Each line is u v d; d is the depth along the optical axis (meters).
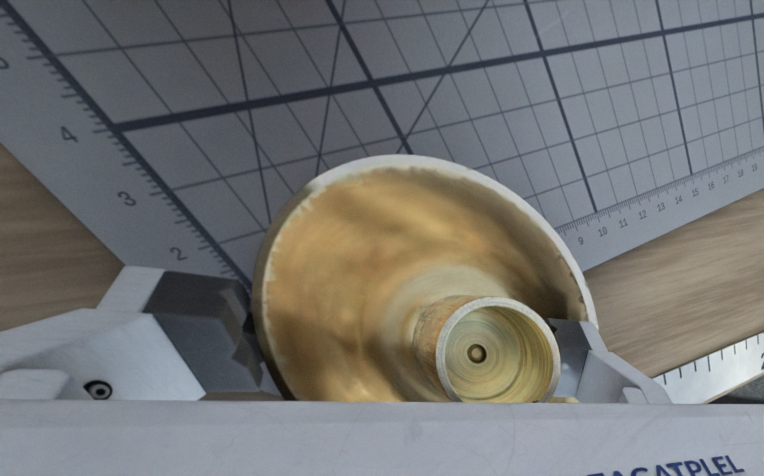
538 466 0.061
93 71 0.068
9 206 0.068
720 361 0.192
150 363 0.065
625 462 0.069
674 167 0.143
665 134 0.137
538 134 0.113
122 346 0.061
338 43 0.084
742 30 0.144
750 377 0.210
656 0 0.122
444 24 0.094
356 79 0.087
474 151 0.105
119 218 0.074
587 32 0.113
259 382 0.081
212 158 0.078
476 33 0.098
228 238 0.083
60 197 0.069
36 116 0.066
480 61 0.100
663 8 0.124
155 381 0.067
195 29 0.073
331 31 0.083
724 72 0.144
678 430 0.080
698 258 0.166
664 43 0.128
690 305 0.171
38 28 0.064
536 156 0.114
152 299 0.065
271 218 0.086
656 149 0.137
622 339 0.154
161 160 0.075
